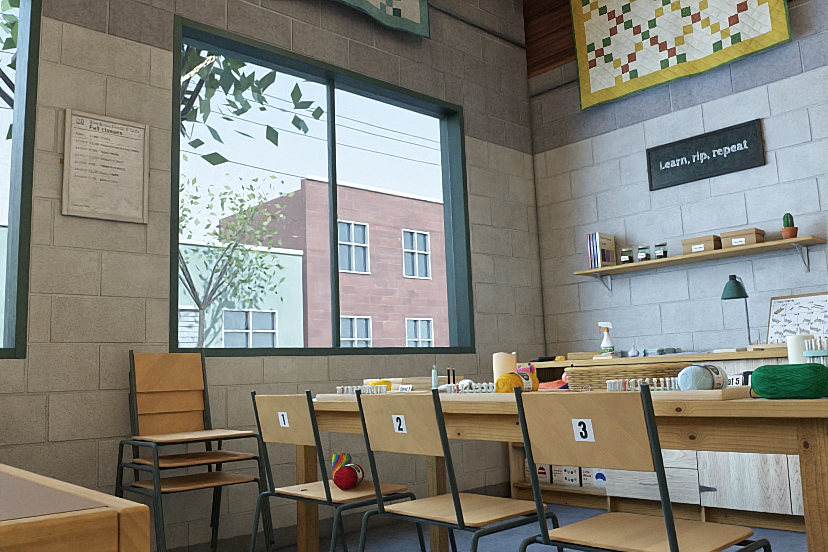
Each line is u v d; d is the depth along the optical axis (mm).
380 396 2037
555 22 5504
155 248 3283
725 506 3584
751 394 1711
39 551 321
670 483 3810
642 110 4745
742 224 4205
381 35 4464
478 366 4680
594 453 1545
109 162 3174
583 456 1567
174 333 3294
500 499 2196
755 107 4191
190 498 3241
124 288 3160
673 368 2125
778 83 4100
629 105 4819
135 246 3220
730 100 4306
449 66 4871
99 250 3109
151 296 3241
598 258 4671
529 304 5134
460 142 4851
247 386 3519
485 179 4977
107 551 342
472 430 2219
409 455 4176
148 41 3386
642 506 3992
